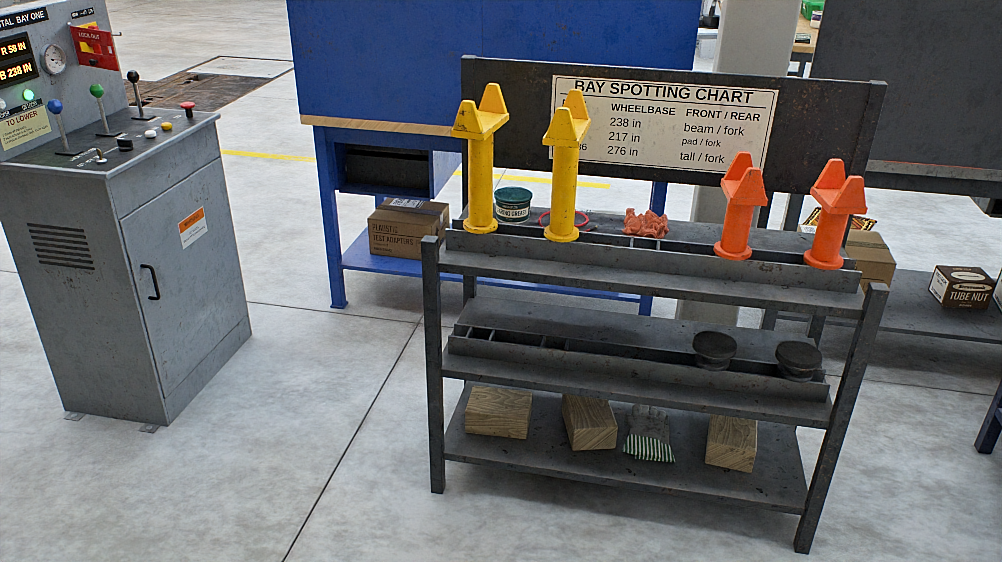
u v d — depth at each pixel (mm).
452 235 2064
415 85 2788
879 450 2626
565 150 1890
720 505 2387
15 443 2586
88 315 2491
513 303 2525
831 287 1914
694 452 2367
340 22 2732
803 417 2024
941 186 2629
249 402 2802
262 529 2272
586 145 2225
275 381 2917
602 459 2332
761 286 1935
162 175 2481
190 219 2656
